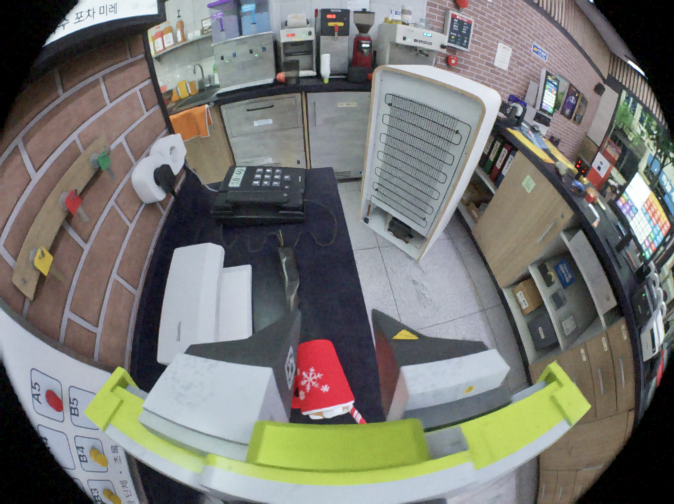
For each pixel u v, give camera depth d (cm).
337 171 184.5
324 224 46.8
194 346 7.0
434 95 76.5
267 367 6.5
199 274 28.8
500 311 122.9
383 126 106.5
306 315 35.2
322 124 147.1
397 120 96.9
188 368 5.6
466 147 81.6
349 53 151.7
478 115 68.4
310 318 34.9
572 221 68.0
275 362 6.8
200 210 49.7
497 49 133.1
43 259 8.1
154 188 31.7
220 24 79.9
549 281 87.7
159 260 34.7
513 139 91.1
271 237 44.7
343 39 114.8
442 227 145.0
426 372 5.8
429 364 6.1
